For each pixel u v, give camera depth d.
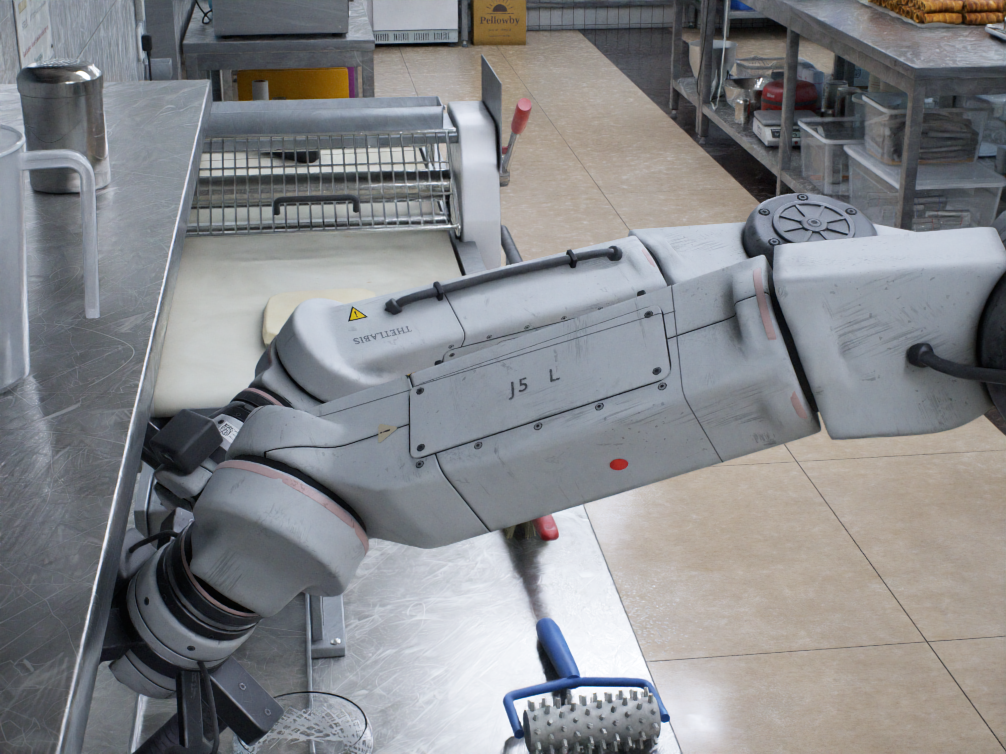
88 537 0.744
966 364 0.674
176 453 1.021
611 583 1.710
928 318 0.669
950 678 3.162
